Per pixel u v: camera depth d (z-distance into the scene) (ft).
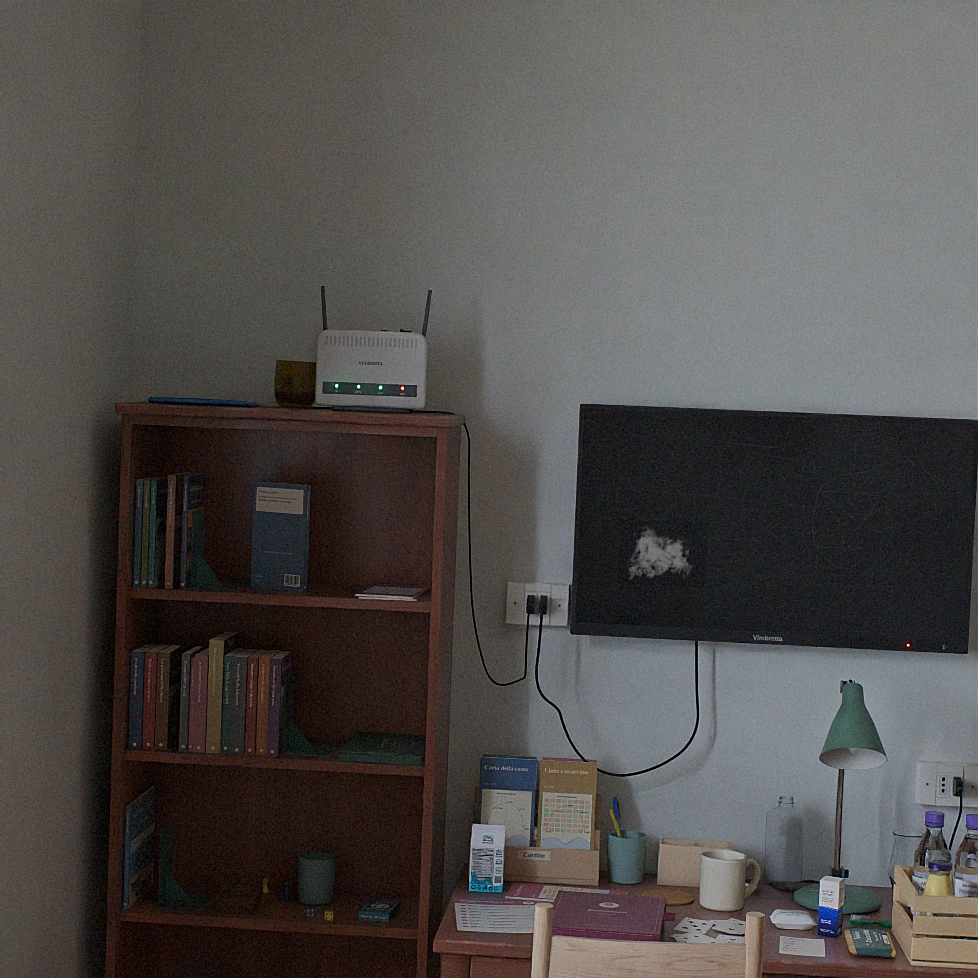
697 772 12.596
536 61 12.465
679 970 10.036
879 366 12.388
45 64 10.746
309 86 12.584
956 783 12.263
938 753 12.472
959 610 12.191
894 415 12.395
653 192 12.446
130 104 12.488
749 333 12.441
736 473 12.259
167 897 12.381
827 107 12.338
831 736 11.444
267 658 12.029
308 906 12.376
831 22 12.312
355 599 11.890
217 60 12.622
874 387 12.396
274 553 12.221
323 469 12.626
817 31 12.321
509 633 12.648
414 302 12.597
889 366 12.383
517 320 12.551
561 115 12.469
